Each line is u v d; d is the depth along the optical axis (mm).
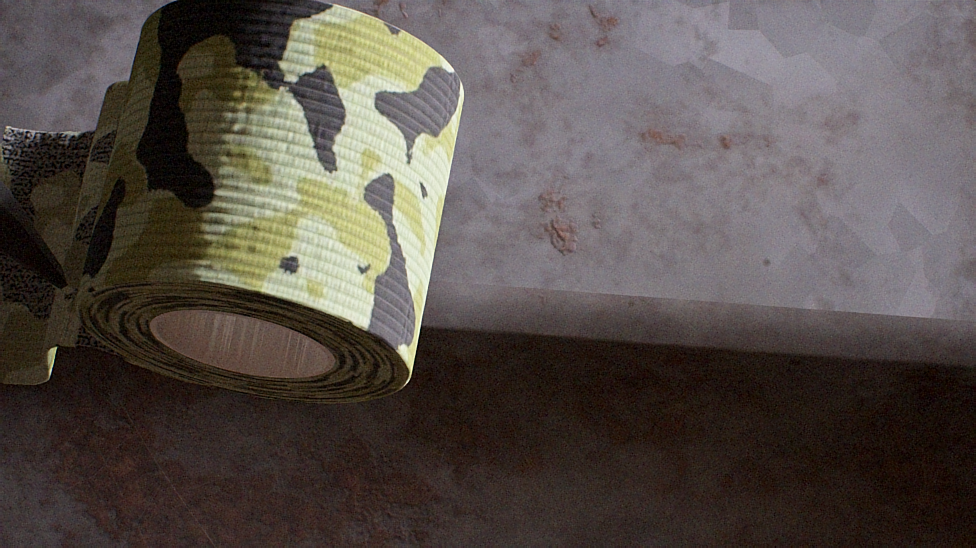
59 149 476
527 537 585
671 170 612
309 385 429
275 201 395
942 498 588
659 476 589
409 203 409
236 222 393
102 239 405
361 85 405
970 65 620
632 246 607
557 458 589
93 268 404
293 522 585
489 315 573
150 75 412
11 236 426
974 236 609
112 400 592
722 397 590
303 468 588
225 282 390
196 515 585
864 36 622
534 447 590
